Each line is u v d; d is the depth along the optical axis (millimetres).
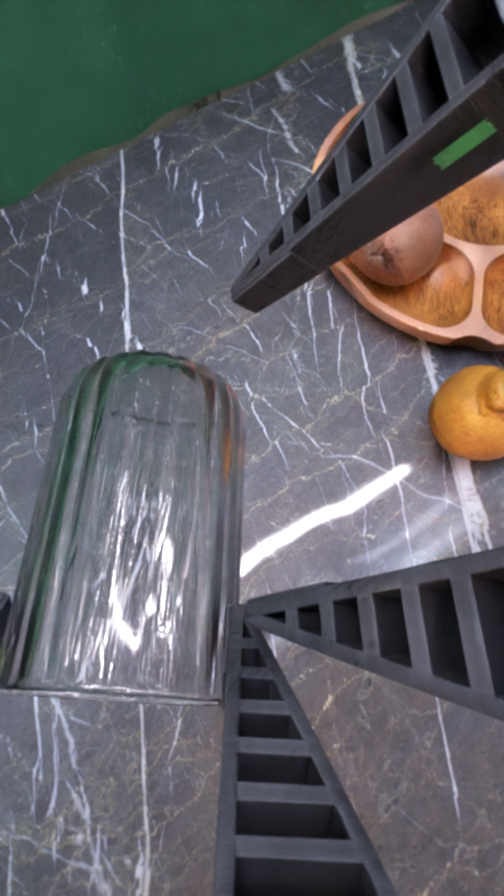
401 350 480
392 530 428
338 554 425
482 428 389
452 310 474
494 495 430
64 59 503
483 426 388
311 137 572
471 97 112
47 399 493
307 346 489
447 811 363
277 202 547
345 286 488
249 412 472
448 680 89
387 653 102
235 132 583
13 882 370
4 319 527
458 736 377
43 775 390
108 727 397
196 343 500
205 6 527
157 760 387
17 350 514
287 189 551
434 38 123
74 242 551
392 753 377
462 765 371
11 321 525
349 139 140
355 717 386
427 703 385
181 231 545
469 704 86
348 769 376
